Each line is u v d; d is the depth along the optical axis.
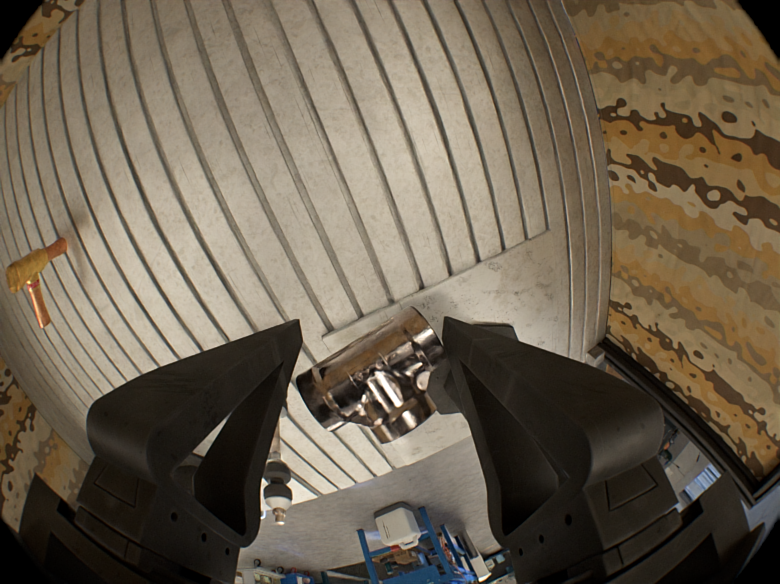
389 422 0.085
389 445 0.594
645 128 0.323
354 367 0.091
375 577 2.028
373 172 0.368
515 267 0.476
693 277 0.341
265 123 0.306
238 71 0.267
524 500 0.059
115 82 0.204
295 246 0.380
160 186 0.294
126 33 0.174
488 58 0.332
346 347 0.101
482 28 0.308
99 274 0.302
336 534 2.548
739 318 0.240
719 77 0.121
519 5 0.294
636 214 0.438
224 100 0.278
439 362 0.095
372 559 2.296
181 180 0.301
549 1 0.293
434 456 2.211
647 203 0.399
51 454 0.291
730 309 0.260
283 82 0.290
